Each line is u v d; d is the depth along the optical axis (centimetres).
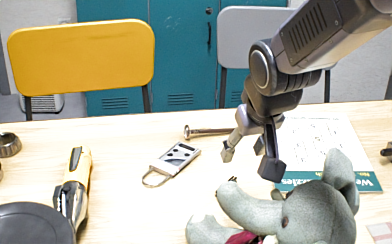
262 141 63.9
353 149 87.4
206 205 74.2
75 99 251.5
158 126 93.4
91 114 214.9
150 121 95.0
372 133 93.3
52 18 236.8
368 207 74.2
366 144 89.8
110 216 71.4
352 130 93.1
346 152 86.5
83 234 67.9
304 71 42.0
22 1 229.0
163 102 217.6
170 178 79.7
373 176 80.4
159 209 73.1
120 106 214.9
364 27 31.9
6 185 76.6
